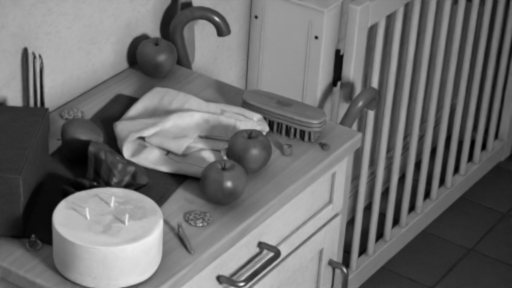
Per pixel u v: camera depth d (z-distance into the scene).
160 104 2.303
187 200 2.098
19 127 2.049
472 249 3.403
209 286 2.081
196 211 2.065
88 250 1.861
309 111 2.264
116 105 2.329
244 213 2.076
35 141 2.016
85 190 2.043
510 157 3.786
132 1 2.400
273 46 2.753
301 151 2.238
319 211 2.318
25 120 2.067
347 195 2.923
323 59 2.704
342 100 2.784
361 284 3.253
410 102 3.605
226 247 2.027
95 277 1.882
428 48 3.026
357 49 2.724
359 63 2.753
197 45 2.628
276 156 2.220
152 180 2.136
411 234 3.307
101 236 1.880
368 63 3.305
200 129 2.242
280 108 2.267
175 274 1.936
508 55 3.679
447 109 3.242
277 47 2.748
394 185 3.135
